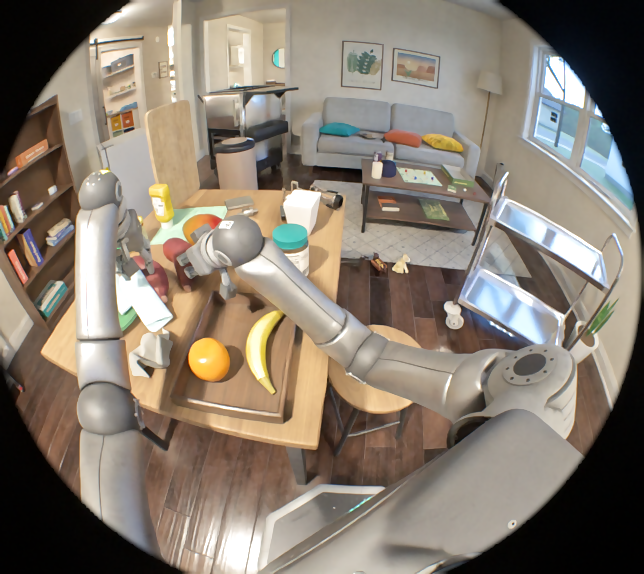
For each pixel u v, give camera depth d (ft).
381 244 6.975
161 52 11.261
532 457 0.361
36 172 4.123
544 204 6.780
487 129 10.068
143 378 1.525
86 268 0.955
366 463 3.239
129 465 0.682
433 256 6.663
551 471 0.320
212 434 3.489
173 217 3.013
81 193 0.994
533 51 5.320
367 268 6.309
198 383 1.533
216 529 2.379
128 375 1.009
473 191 6.452
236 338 1.802
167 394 1.466
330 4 7.680
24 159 3.278
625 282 3.302
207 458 3.192
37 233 4.560
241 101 7.575
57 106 3.562
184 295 2.100
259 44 16.068
